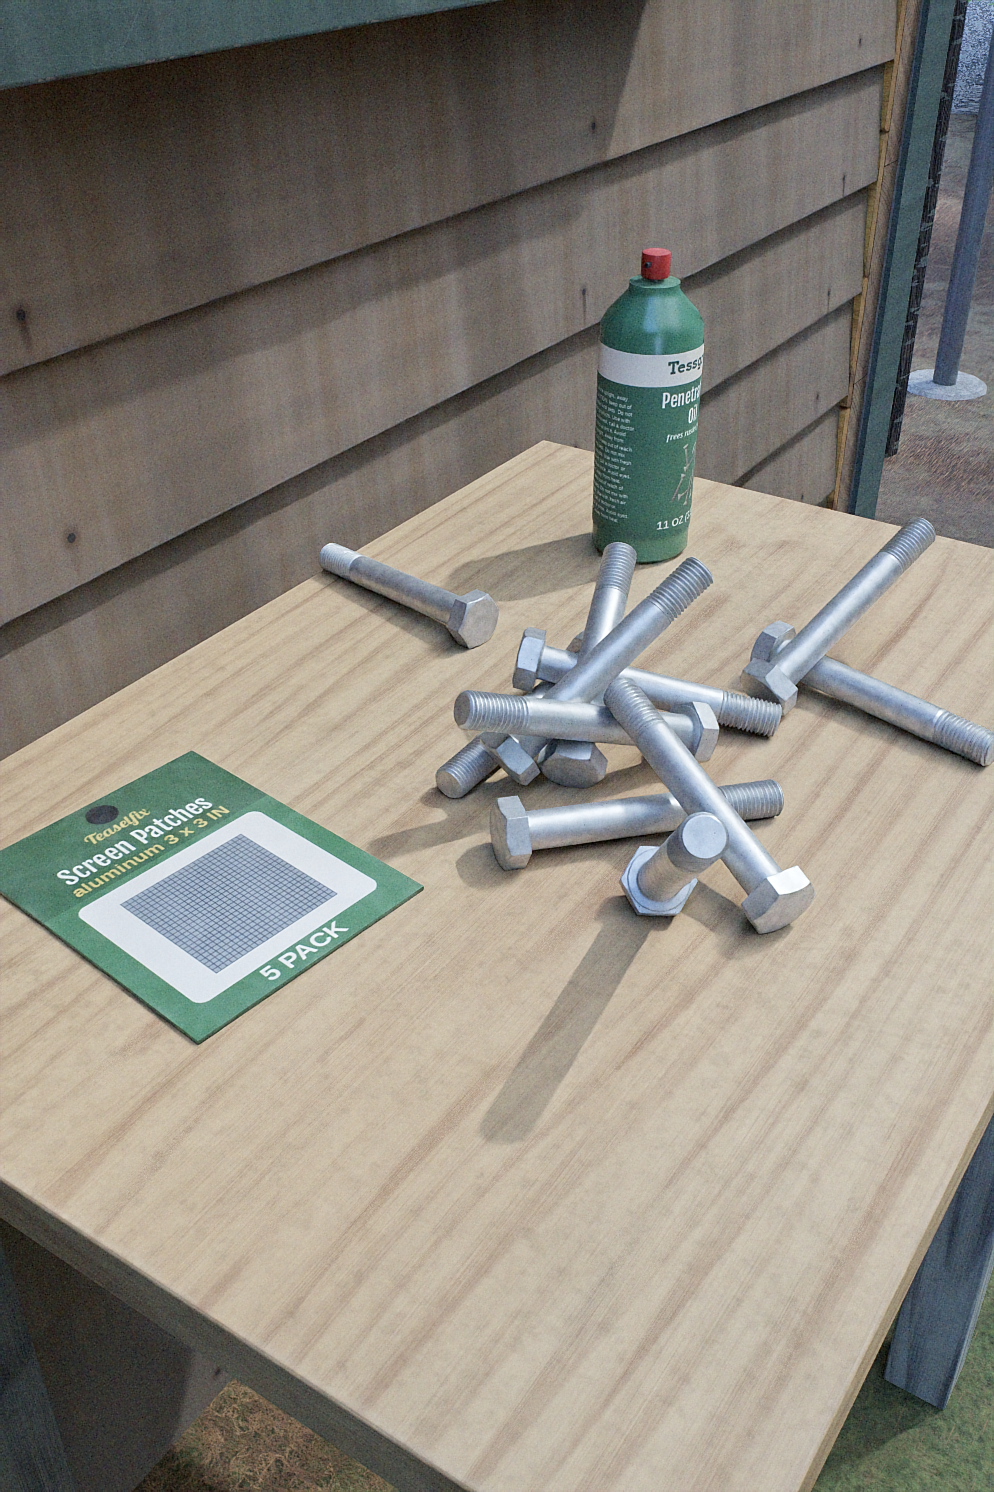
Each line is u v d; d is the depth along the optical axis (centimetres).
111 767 75.9
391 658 85.5
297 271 96.4
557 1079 57.3
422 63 100.3
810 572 95.0
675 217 138.5
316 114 92.8
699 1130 55.1
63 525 84.9
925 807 72.8
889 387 205.7
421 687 82.7
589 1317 48.3
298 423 100.2
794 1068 57.8
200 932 64.4
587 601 91.6
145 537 90.7
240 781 74.3
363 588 93.2
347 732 78.7
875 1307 48.6
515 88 110.1
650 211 134.2
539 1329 47.9
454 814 72.3
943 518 293.6
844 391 193.7
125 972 62.2
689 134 136.9
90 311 81.5
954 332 349.9
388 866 68.3
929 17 174.2
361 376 104.7
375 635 87.9
